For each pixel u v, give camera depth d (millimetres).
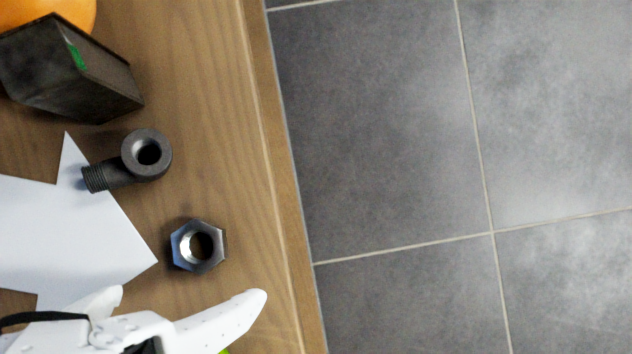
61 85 264
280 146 936
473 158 1171
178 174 363
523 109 1169
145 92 359
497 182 1177
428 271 1183
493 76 1162
